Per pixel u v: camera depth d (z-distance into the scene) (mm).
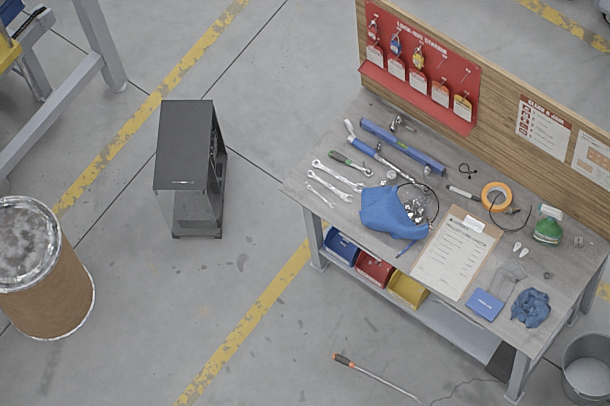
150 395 5903
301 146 6337
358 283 6038
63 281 5668
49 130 6482
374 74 5155
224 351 5958
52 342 6039
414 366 5861
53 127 6487
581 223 5155
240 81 6505
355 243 5300
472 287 5086
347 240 5864
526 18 6523
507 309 5039
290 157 6318
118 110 6495
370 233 5208
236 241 6168
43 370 5989
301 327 5975
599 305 5904
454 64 4763
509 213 5185
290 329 5976
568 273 5077
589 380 5765
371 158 5337
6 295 5529
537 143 4839
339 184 5303
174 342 5994
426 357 5873
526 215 5187
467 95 4892
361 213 5212
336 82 6461
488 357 5617
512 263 5110
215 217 6086
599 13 6504
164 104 5877
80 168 6384
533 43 6464
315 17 6618
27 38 6056
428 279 5109
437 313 5714
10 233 5551
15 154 6021
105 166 6378
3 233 5553
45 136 6470
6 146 6031
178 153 5776
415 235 5114
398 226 5097
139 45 6635
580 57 6413
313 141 6342
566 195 5024
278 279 6076
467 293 5078
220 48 6589
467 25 6532
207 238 6185
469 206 5221
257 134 6381
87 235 6240
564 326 5878
